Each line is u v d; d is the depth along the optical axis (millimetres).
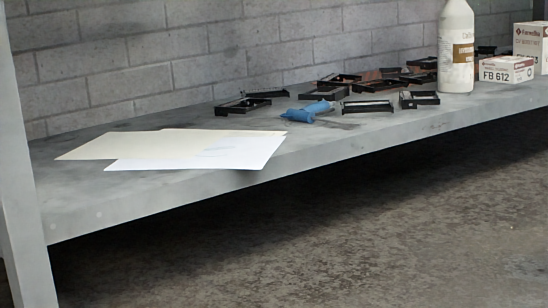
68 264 1477
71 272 1438
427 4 2313
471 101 1662
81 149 1474
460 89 1748
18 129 973
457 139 2174
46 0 1596
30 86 1635
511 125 2303
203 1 1836
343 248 1459
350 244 1475
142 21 1753
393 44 2274
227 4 1881
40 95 1656
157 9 1767
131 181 1238
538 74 1955
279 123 1560
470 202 1661
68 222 1117
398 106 1649
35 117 1665
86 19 1667
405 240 1477
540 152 2006
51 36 1629
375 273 1343
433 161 1975
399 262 1381
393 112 1549
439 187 1770
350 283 1311
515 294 1232
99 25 1691
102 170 1316
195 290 1325
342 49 2157
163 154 1378
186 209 1737
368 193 1759
